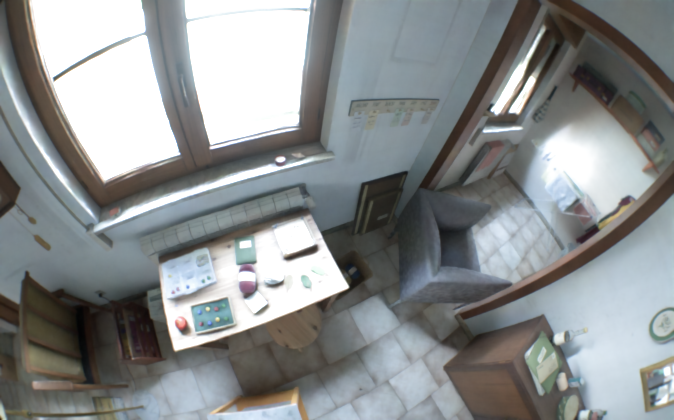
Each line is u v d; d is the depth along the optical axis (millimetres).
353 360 1423
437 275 1169
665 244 274
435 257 1230
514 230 2537
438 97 1219
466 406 1141
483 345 1224
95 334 898
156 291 1193
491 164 2485
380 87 980
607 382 447
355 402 1231
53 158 335
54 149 337
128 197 767
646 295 352
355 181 1551
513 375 766
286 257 1067
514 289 1176
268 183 1148
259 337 1391
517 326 1102
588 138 1803
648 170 1035
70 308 648
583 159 1963
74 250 604
